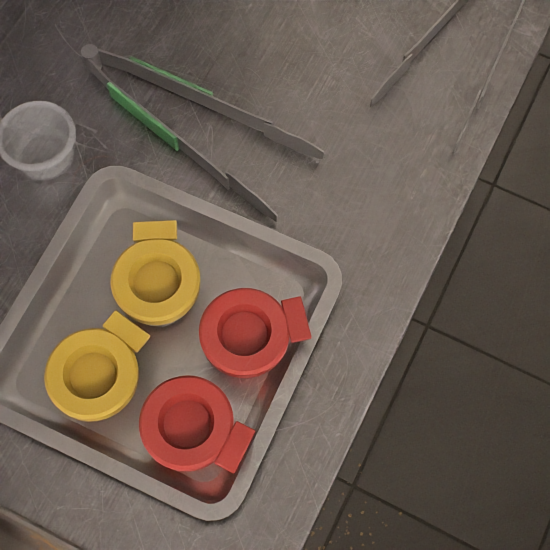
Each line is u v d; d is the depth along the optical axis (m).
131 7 0.746
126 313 0.612
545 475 1.482
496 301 1.589
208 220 0.661
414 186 0.689
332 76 0.724
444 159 0.698
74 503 0.604
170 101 0.715
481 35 0.739
